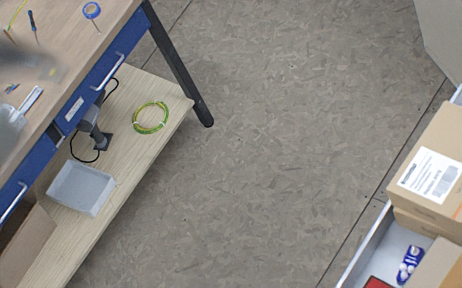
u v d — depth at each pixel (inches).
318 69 174.63
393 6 176.83
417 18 174.16
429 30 160.70
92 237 160.68
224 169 169.87
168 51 158.89
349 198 160.67
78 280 167.06
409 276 113.08
